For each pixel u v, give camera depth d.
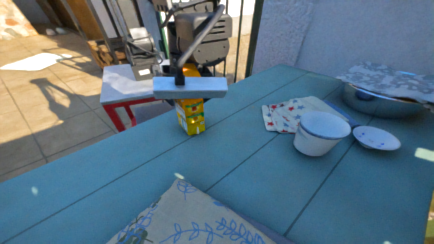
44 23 3.564
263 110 0.482
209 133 0.416
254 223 0.250
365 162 0.354
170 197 0.268
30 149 1.025
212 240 0.227
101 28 1.214
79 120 1.229
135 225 0.247
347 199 0.295
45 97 1.458
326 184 0.315
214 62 0.263
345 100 0.508
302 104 0.455
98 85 1.626
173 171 0.335
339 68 0.689
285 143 0.392
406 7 0.512
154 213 0.256
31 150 1.019
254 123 0.446
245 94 0.556
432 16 0.494
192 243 0.228
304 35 0.697
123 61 1.470
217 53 0.256
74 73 1.822
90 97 1.464
